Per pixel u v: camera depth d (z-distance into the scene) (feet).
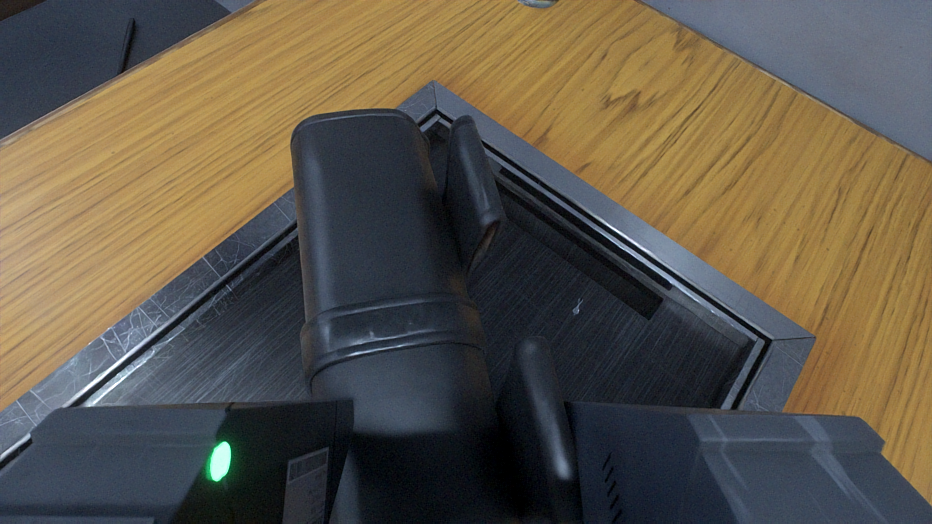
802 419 0.241
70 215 1.144
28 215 1.134
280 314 1.130
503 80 1.481
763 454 0.230
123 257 1.109
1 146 1.215
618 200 1.314
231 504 0.247
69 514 0.199
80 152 1.225
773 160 1.435
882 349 1.183
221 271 1.105
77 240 1.117
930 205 1.412
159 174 1.217
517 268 1.244
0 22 2.612
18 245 1.099
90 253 1.106
